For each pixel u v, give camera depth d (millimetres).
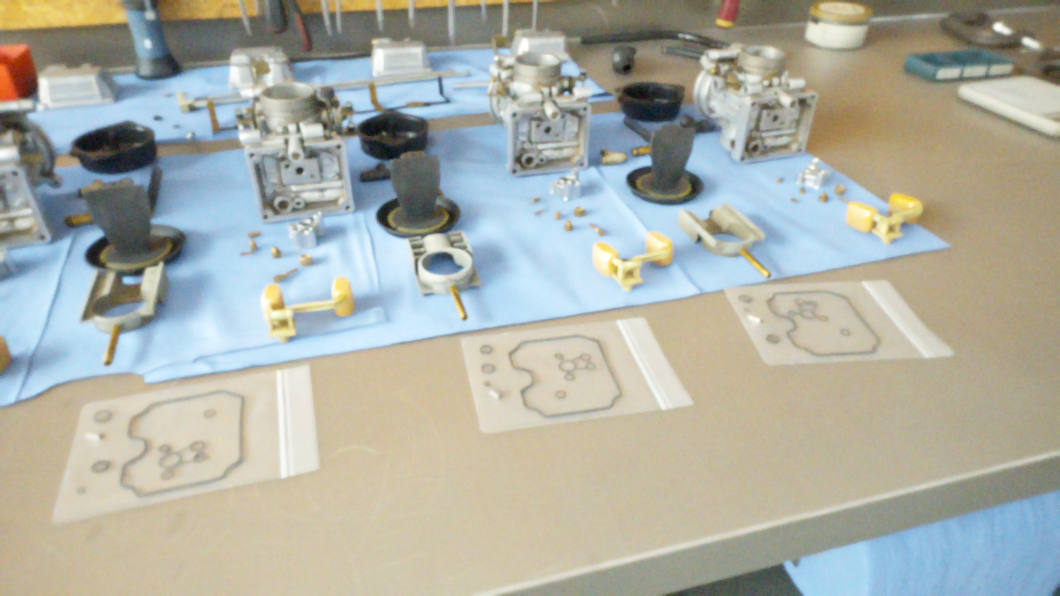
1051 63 989
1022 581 620
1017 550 585
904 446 421
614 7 1079
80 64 928
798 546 394
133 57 940
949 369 478
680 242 605
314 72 942
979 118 851
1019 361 486
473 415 435
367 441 417
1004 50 1080
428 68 947
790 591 1342
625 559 356
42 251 576
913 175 720
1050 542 593
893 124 831
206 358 472
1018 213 658
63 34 904
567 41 1081
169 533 364
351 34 998
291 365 470
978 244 611
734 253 583
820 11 1055
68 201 646
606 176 705
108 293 509
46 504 377
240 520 371
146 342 486
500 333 501
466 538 364
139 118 805
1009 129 824
